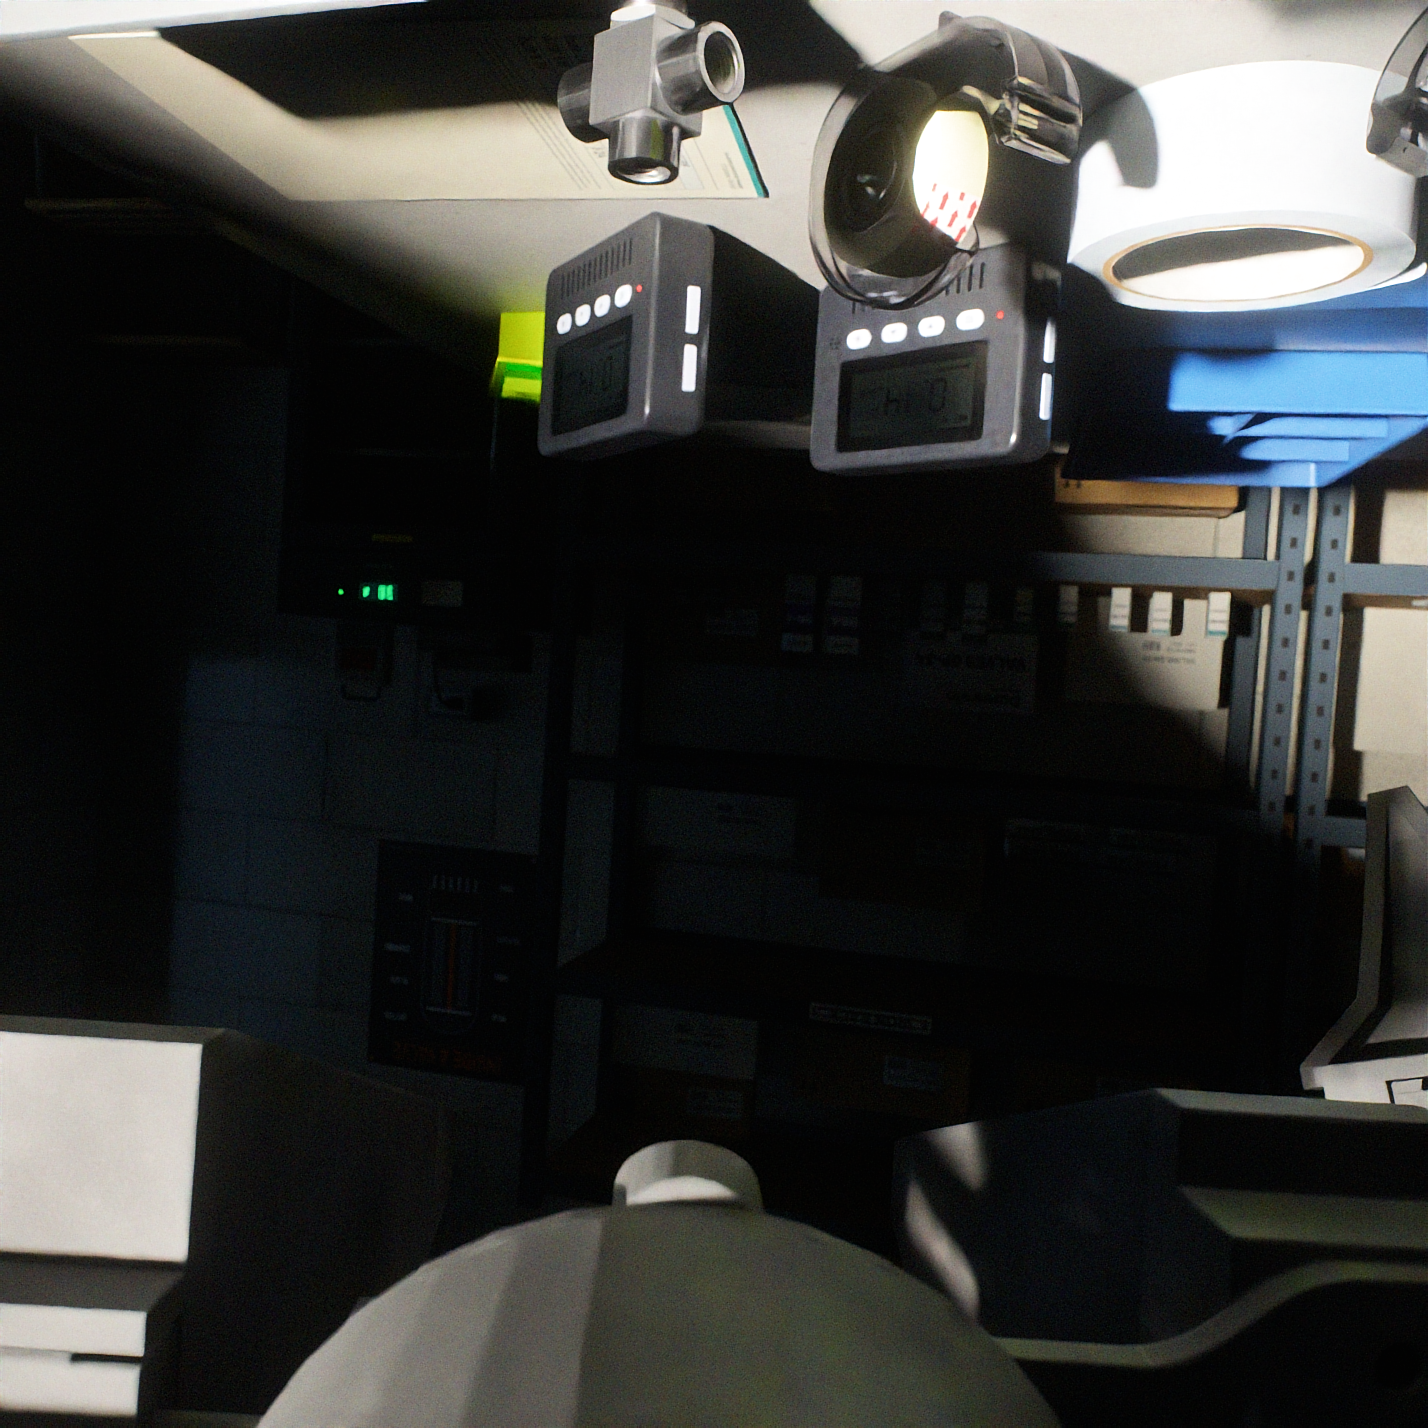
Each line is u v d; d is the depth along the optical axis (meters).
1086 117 0.446
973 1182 0.144
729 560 2.215
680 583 2.385
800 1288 0.069
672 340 0.563
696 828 2.600
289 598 2.423
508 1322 0.065
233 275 2.964
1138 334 0.708
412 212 0.586
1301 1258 0.091
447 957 2.862
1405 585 1.943
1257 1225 0.094
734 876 2.689
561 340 0.639
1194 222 0.412
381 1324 0.073
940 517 2.561
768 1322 0.064
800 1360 0.060
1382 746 2.222
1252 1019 2.013
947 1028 2.138
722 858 2.695
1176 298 0.492
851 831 2.475
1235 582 2.005
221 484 2.986
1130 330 0.702
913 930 2.595
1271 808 1.998
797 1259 0.073
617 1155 2.499
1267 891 2.003
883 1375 0.062
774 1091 2.678
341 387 2.567
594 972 2.428
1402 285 0.597
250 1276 0.114
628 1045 2.361
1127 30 0.386
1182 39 0.389
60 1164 0.102
